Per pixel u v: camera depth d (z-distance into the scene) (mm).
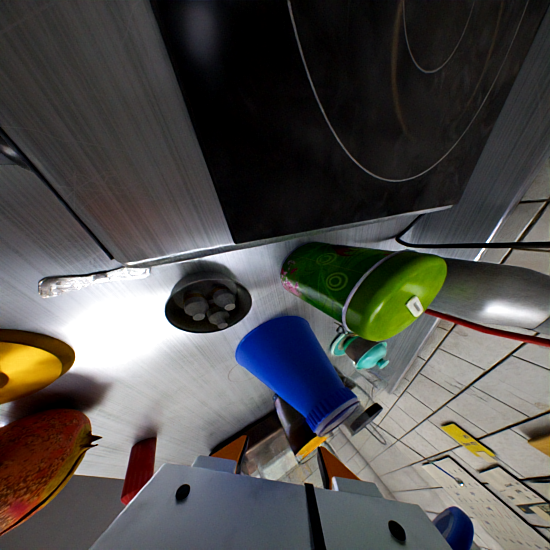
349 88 85
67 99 53
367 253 133
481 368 329
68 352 134
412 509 80
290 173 92
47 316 121
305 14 65
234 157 77
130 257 79
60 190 62
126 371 171
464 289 155
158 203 75
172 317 133
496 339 289
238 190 84
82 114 55
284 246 188
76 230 107
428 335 366
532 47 156
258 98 71
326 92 82
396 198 144
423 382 460
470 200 229
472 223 236
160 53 56
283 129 80
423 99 109
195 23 55
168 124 65
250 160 80
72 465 130
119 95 57
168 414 232
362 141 103
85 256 115
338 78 81
